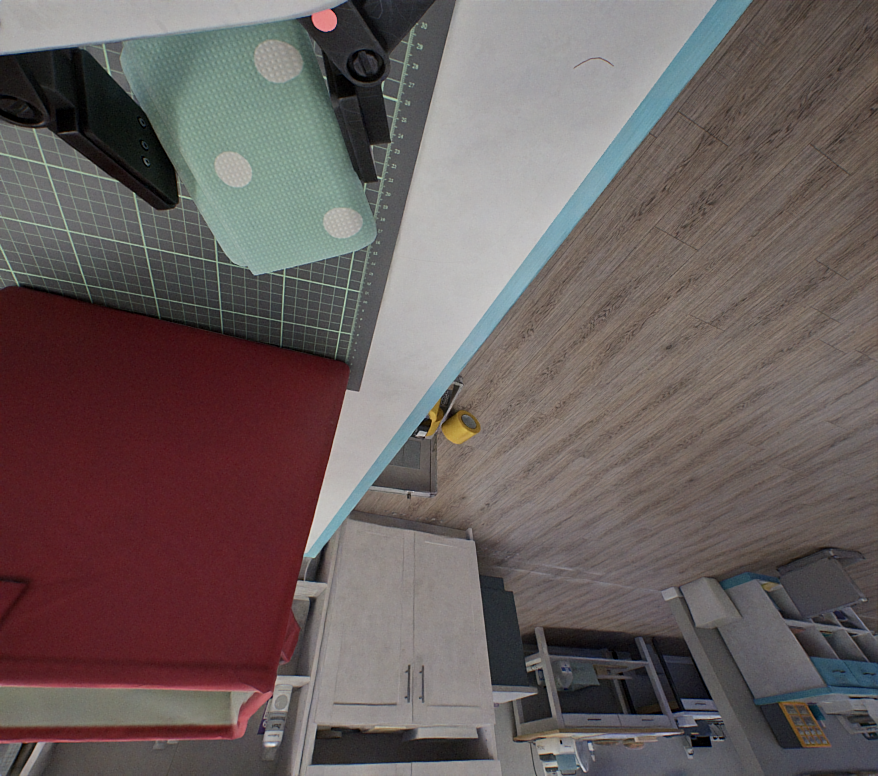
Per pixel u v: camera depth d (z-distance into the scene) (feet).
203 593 0.682
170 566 0.695
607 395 5.600
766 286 4.442
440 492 7.258
